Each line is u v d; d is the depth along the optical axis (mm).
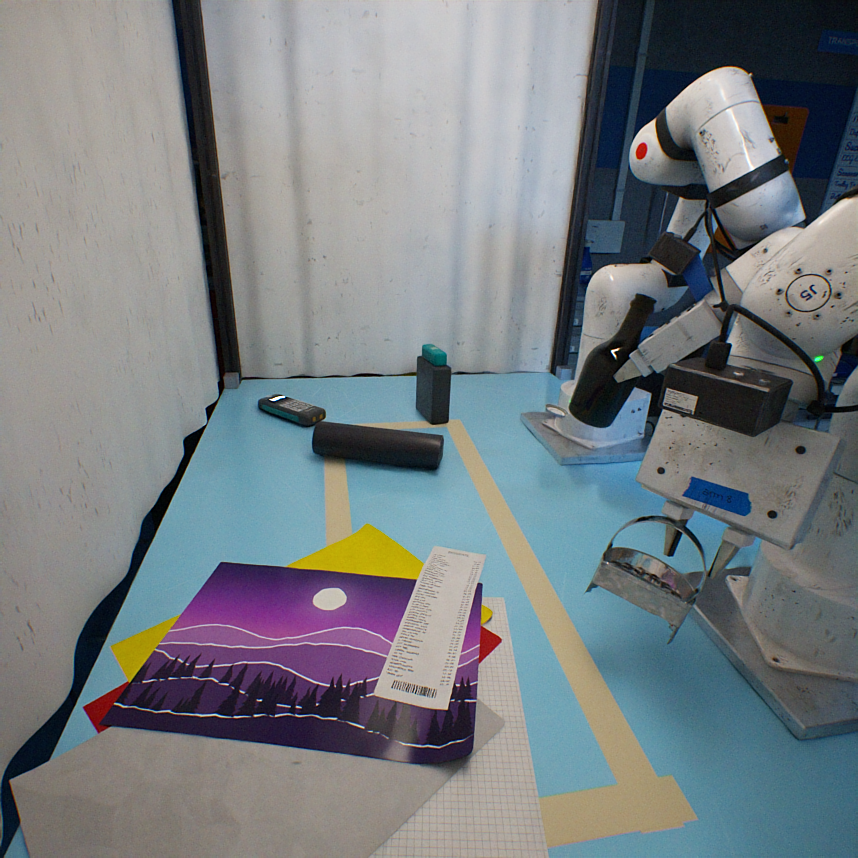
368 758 411
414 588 585
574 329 2291
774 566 501
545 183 1168
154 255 789
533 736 435
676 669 502
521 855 355
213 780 391
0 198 408
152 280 739
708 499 436
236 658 491
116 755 407
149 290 727
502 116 1100
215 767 400
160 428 749
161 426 752
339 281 1168
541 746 427
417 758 412
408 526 700
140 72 732
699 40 2463
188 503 731
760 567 520
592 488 809
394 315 1220
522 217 1181
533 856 355
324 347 1218
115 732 423
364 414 1042
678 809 386
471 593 577
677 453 456
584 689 478
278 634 519
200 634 518
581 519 730
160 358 761
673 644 530
